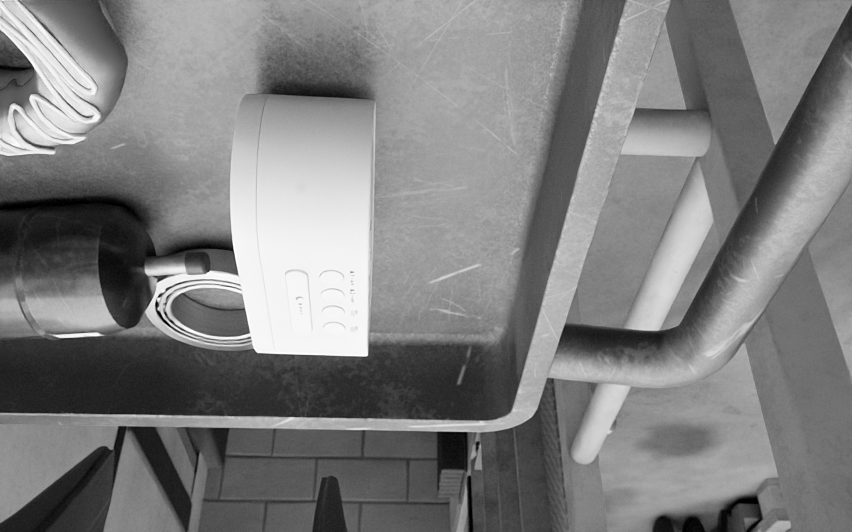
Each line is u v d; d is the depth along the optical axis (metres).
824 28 1.354
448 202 0.427
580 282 1.915
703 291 0.421
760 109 0.771
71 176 0.410
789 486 0.600
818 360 0.620
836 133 0.314
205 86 0.364
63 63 0.310
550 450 1.503
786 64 1.412
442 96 0.370
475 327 0.522
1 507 1.391
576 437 1.312
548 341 0.428
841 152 0.319
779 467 0.616
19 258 0.388
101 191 0.419
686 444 2.615
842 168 0.327
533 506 1.505
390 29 0.341
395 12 0.334
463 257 0.464
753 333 0.665
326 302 0.359
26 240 0.391
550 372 0.479
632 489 2.907
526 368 0.450
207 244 0.454
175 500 2.447
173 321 0.477
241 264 0.337
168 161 0.402
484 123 0.383
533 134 0.388
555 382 1.468
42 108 0.330
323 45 0.347
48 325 0.400
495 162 0.403
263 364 0.516
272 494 3.667
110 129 0.385
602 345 0.471
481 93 0.368
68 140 0.347
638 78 0.289
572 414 1.394
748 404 2.400
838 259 1.849
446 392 0.512
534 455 1.561
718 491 2.922
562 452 1.393
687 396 2.360
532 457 1.558
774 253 0.371
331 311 0.363
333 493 0.157
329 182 0.318
